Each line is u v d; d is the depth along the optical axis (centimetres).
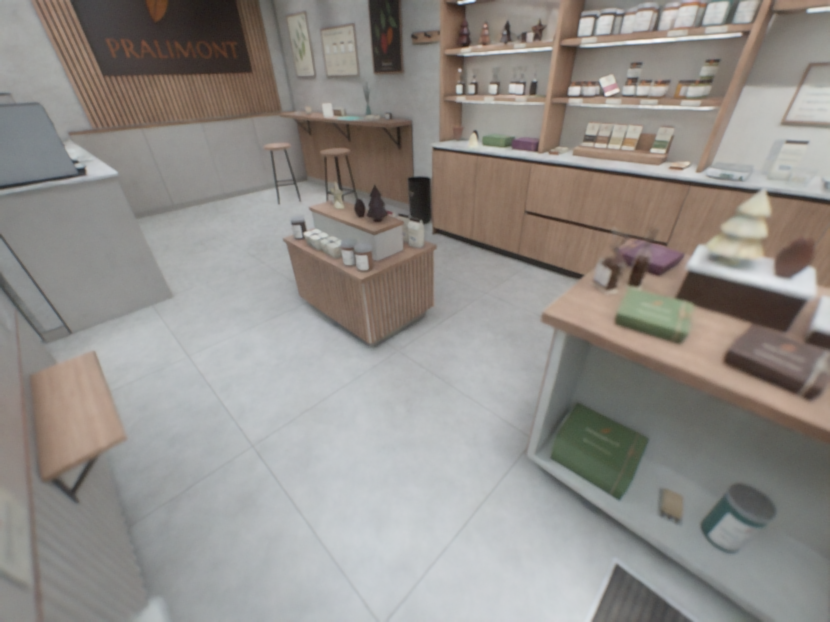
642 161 225.2
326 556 121.9
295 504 137.1
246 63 451.2
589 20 213.8
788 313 88.2
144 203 432.8
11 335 118.4
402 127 382.9
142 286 255.8
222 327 237.0
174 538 128.1
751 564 105.9
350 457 153.3
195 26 403.3
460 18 283.6
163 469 151.2
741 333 90.9
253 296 269.8
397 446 157.2
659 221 217.7
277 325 237.1
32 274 213.1
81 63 353.8
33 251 209.8
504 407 173.7
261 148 504.2
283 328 234.0
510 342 215.2
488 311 243.7
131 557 111.2
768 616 95.9
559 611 107.7
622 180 222.6
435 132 356.9
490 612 108.0
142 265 251.0
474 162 293.2
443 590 112.9
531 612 107.7
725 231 93.7
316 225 229.2
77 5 337.7
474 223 319.6
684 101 196.2
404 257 199.4
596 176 232.2
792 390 73.7
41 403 102.1
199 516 134.4
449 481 143.0
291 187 536.7
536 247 285.2
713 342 88.3
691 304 95.6
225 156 475.9
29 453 86.0
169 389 190.5
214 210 452.3
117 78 375.6
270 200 482.4
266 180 525.7
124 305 252.3
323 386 189.0
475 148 289.5
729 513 102.8
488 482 142.2
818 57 174.3
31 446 89.3
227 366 204.5
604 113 247.0
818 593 99.6
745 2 174.3
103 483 123.3
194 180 460.9
